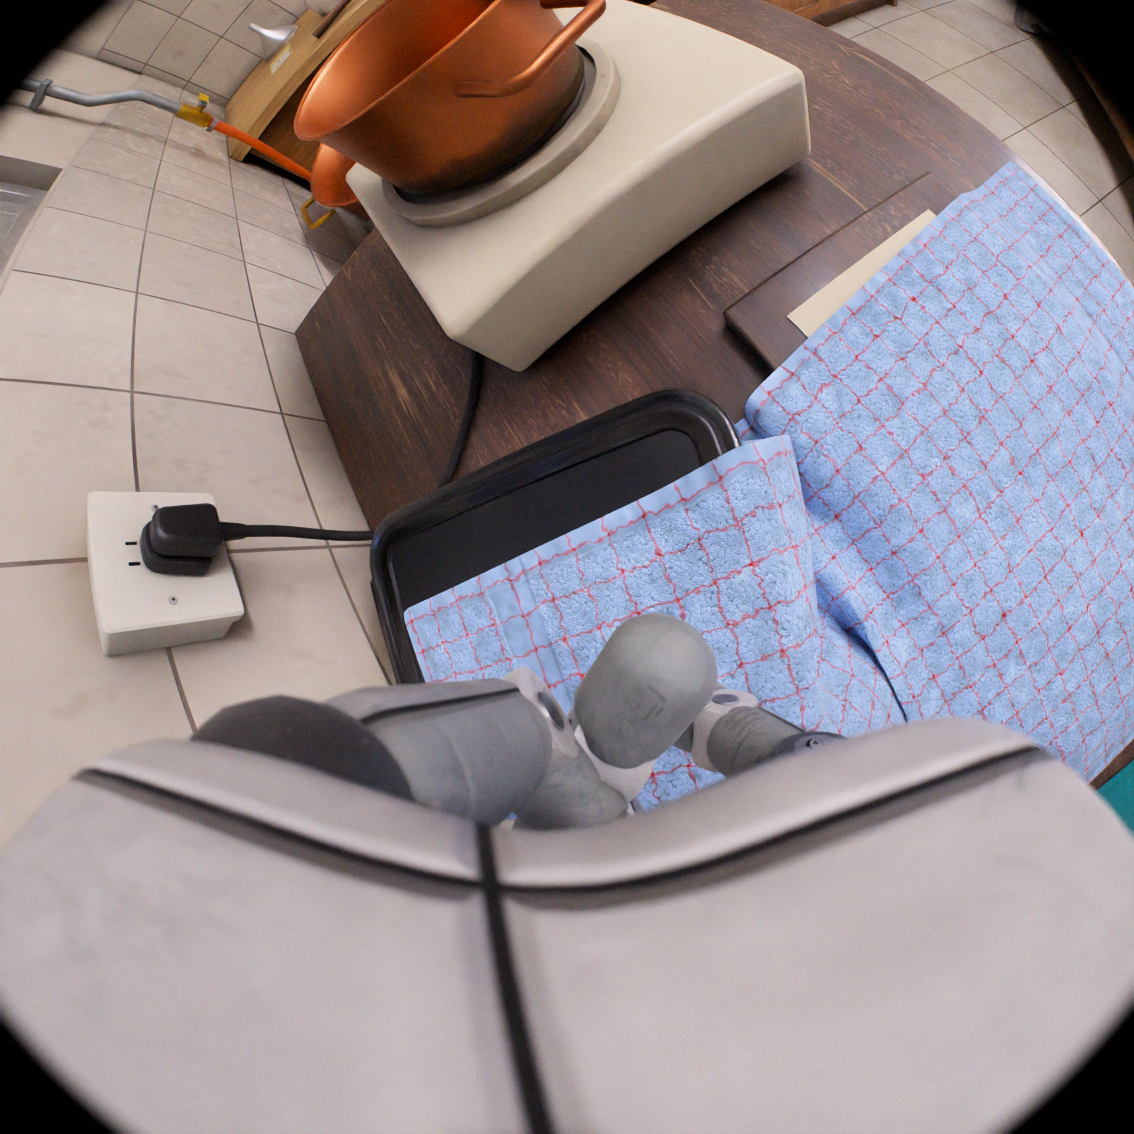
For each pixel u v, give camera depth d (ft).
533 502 0.723
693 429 0.602
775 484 0.564
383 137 0.508
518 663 0.737
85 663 0.506
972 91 1.673
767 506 0.557
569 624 0.693
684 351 0.875
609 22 0.558
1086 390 0.446
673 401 0.612
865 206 0.660
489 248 0.715
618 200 0.632
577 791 0.239
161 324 0.950
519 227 0.686
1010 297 0.499
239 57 1.734
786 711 0.542
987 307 0.528
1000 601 0.574
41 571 0.486
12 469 0.472
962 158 0.517
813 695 0.538
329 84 0.544
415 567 0.840
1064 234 0.427
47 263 0.600
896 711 0.651
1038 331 0.482
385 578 0.870
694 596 0.610
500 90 0.403
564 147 0.598
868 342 0.650
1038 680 0.534
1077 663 0.490
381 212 0.843
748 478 0.559
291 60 1.531
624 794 0.260
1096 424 0.445
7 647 0.383
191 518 0.641
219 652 0.750
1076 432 0.472
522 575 0.724
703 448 0.598
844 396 0.683
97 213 0.796
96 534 0.537
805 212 0.723
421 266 0.787
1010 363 0.524
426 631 0.820
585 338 0.968
